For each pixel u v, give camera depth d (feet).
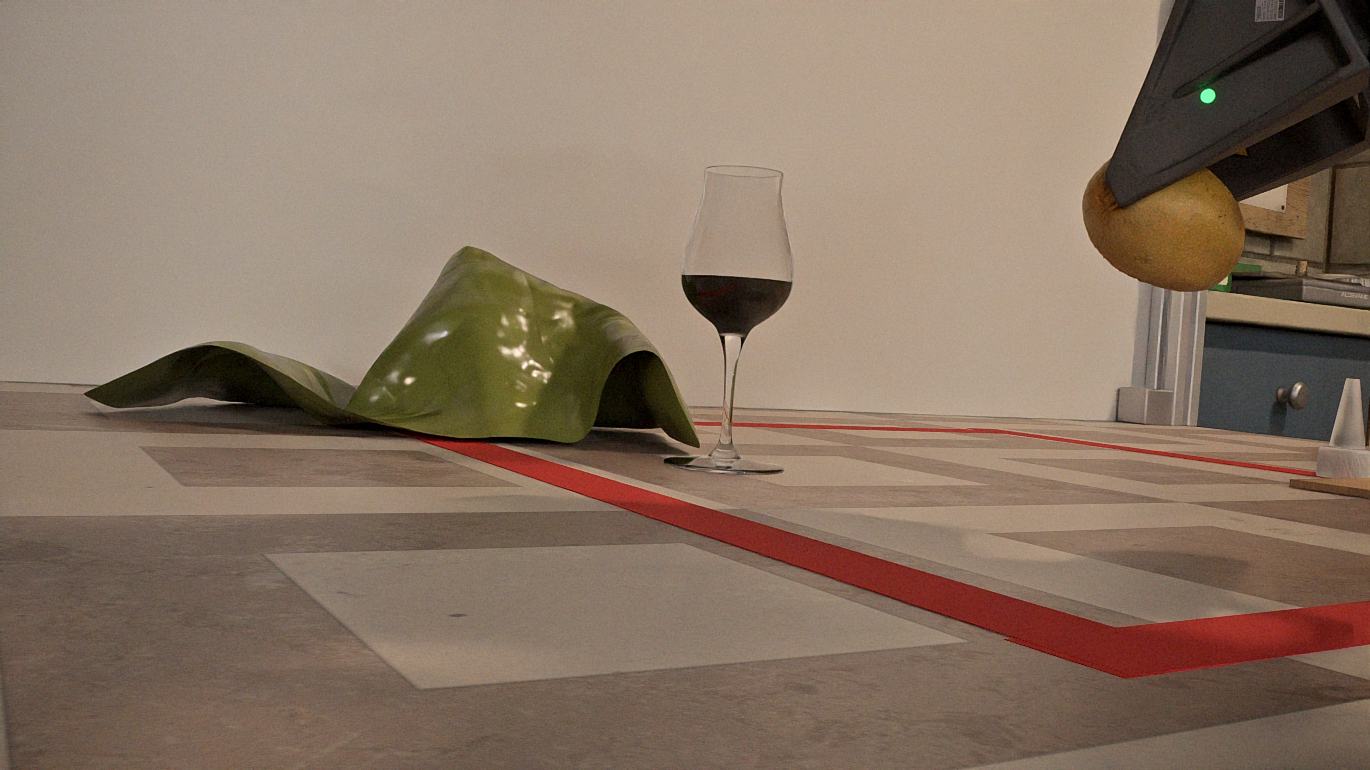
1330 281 5.504
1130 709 0.660
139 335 2.630
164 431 1.759
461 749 0.531
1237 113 1.229
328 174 2.808
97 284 2.582
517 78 3.019
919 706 0.642
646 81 3.195
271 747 0.515
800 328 3.489
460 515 1.181
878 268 3.613
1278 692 0.713
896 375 3.674
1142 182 1.272
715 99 3.301
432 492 1.326
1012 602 0.929
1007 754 0.572
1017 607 0.911
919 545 1.186
